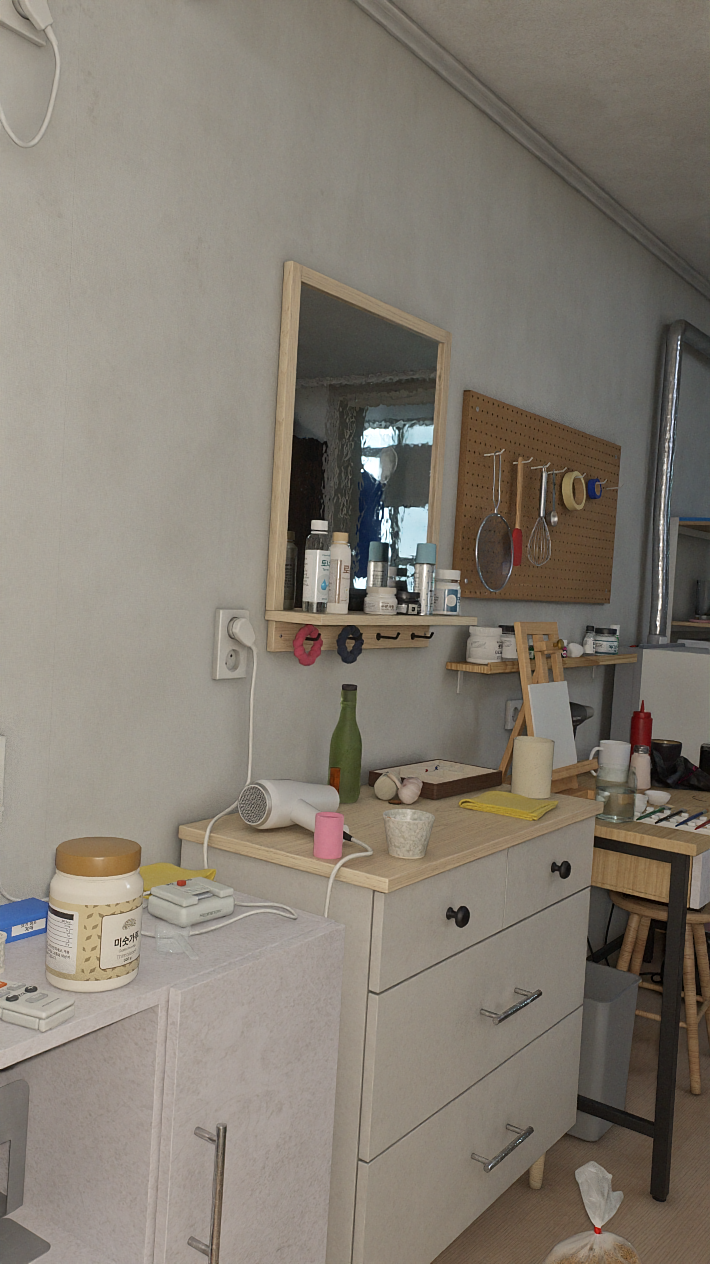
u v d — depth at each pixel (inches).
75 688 61.03
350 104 78.08
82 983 45.38
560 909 79.99
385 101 81.63
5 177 54.93
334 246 77.76
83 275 59.38
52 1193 50.85
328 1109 56.66
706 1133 95.75
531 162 101.79
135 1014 47.58
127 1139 47.86
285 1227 54.27
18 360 56.30
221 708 71.38
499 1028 72.81
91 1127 49.26
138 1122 47.45
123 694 64.07
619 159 105.33
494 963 71.47
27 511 57.43
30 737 58.71
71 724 60.99
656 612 132.49
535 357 105.68
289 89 72.45
